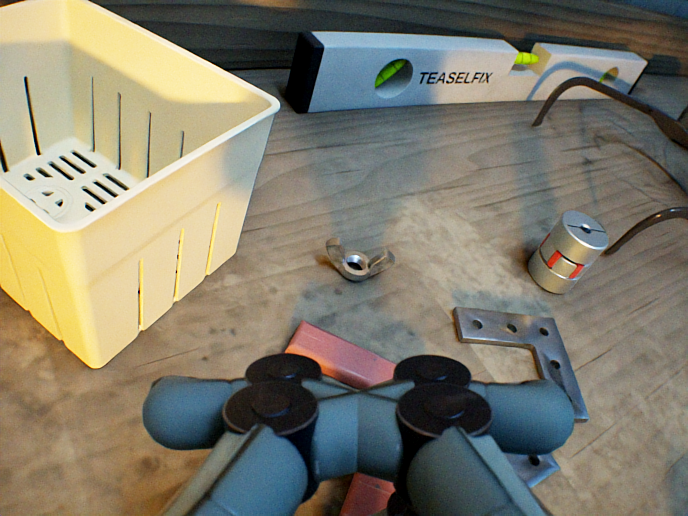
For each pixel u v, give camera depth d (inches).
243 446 3.13
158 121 9.06
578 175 15.72
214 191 7.47
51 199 9.42
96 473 6.52
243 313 8.99
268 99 7.67
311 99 13.64
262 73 14.90
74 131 10.62
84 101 9.92
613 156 17.54
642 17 22.44
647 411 9.74
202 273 8.95
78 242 5.29
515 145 15.88
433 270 10.96
